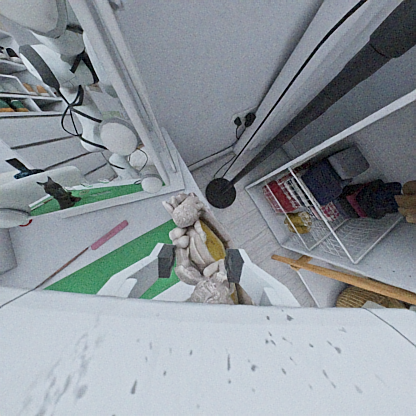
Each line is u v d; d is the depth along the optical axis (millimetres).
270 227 874
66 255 283
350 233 582
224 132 674
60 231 293
